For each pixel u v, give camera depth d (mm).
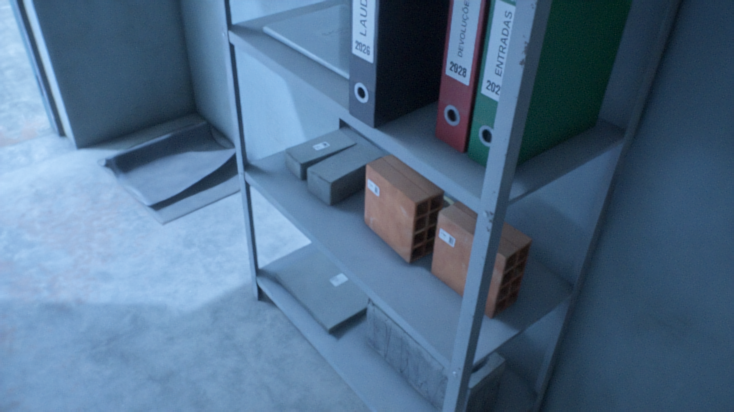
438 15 1149
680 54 1090
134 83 2859
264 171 1803
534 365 1738
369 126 1190
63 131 2917
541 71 991
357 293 1982
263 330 2038
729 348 1229
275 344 1994
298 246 2365
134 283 2189
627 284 1372
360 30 1096
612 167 1262
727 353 1237
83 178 2671
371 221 1596
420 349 1626
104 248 2327
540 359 1707
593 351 1533
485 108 1036
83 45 2628
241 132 1760
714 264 1187
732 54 1022
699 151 1128
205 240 2378
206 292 2164
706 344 1268
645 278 1327
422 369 1663
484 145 1071
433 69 1218
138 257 2294
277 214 2513
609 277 1405
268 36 1512
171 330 2027
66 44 2583
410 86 1195
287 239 2395
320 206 1681
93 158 2792
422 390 1704
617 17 1057
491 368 1566
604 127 1211
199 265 2269
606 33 1061
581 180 1366
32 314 2065
